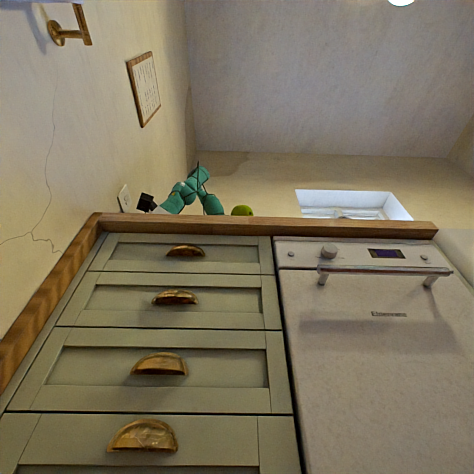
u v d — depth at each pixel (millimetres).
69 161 618
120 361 469
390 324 521
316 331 504
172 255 659
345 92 2211
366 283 598
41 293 518
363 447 372
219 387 442
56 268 568
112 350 483
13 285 469
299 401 414
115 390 427
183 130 1925
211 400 420
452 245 702
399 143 2518
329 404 411
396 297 571
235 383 447
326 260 644
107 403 413
